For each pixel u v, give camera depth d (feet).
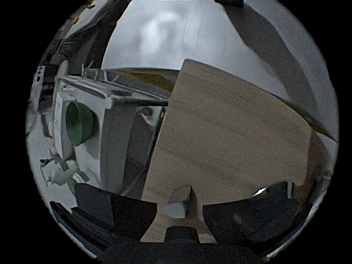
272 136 0.368
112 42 0.541
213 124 0.403
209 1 0.395
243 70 0.458
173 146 0.442
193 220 0.495
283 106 0.340
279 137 0.362
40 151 0.869
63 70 2.030
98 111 0.795
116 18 3.104
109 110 0.718
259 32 0.390
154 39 0.501
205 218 0.295
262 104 0.359
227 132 0.399
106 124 0.734
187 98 0.404
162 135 0.442
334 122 0.268
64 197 0.763
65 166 0.798
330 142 1.076
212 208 0.268
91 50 3.577
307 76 0.356
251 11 0.355
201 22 0.443
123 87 1.881
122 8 2.950
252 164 0.399
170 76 3.223
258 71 0.443
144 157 2.024
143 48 0.519
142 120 1.912
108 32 3.287
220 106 0.389
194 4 0.418
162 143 0.447
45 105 2.190
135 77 0.895
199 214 0.481
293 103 0.425
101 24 3.261
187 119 0.416
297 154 0.349
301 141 0.337
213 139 0.411
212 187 0.443
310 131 0.315
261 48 0.413
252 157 0.395
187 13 0.441
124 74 0.774
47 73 3.469
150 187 0.497
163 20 0.471
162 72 0.627
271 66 0.421
